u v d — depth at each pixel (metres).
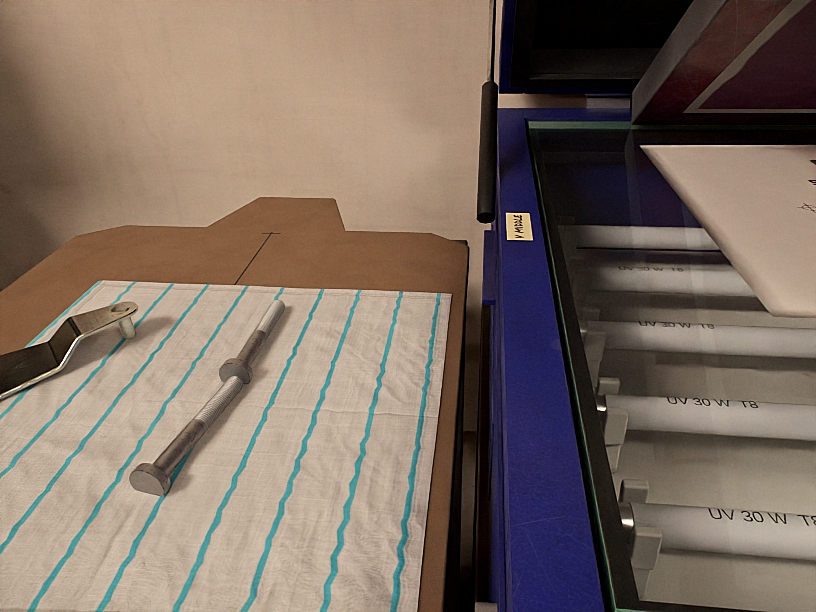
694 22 0.514
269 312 0.507
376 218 0.966
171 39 0.871
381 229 0.974
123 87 0.911
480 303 1.017
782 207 0.509
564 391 0.314
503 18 0.684
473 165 0.910
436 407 0.422
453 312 0.526
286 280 0.581
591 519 0.262
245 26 0.852
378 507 0.351
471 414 1.128
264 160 0.941
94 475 0.377
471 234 0.961
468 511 1.245
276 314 0.509
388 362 0.466
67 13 0.870
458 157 0.906
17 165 0.990
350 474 0.372
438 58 0.845
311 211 0.720
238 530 0.340
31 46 0.898
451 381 0.447
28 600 0.308
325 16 0.835
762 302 0.386
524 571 0.228
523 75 0.740
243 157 0.942
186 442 0.384
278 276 0.588
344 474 0.372
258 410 0.423
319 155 0.928
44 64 0.908
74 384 0.453
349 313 0.527
